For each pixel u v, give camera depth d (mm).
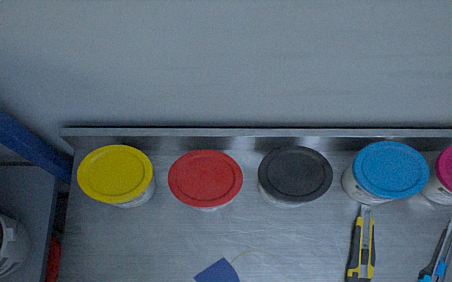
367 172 813
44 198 1094
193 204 785
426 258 875
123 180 804
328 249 879
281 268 865
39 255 1044
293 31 559
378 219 902
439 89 731
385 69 661
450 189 807
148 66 651
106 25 546
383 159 823
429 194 893
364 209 894
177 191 793
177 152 952
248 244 882
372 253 860
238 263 868
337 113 838
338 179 932
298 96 759
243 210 907
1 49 604
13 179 1111
